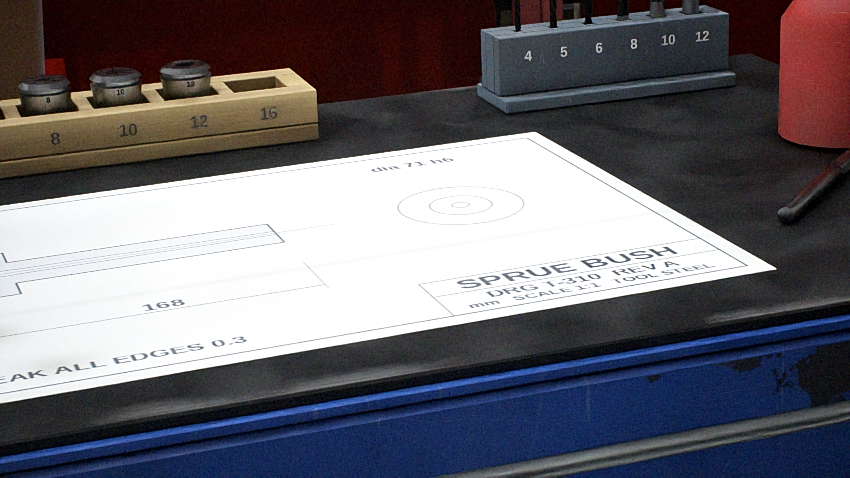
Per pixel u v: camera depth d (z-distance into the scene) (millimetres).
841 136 1066
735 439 782
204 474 746
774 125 1135
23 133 1083
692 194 1001
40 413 745
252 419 747
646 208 979
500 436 787
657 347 803
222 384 767
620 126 1148
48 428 730
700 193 1003
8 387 773
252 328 829
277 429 754
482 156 1093
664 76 1230
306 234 960
